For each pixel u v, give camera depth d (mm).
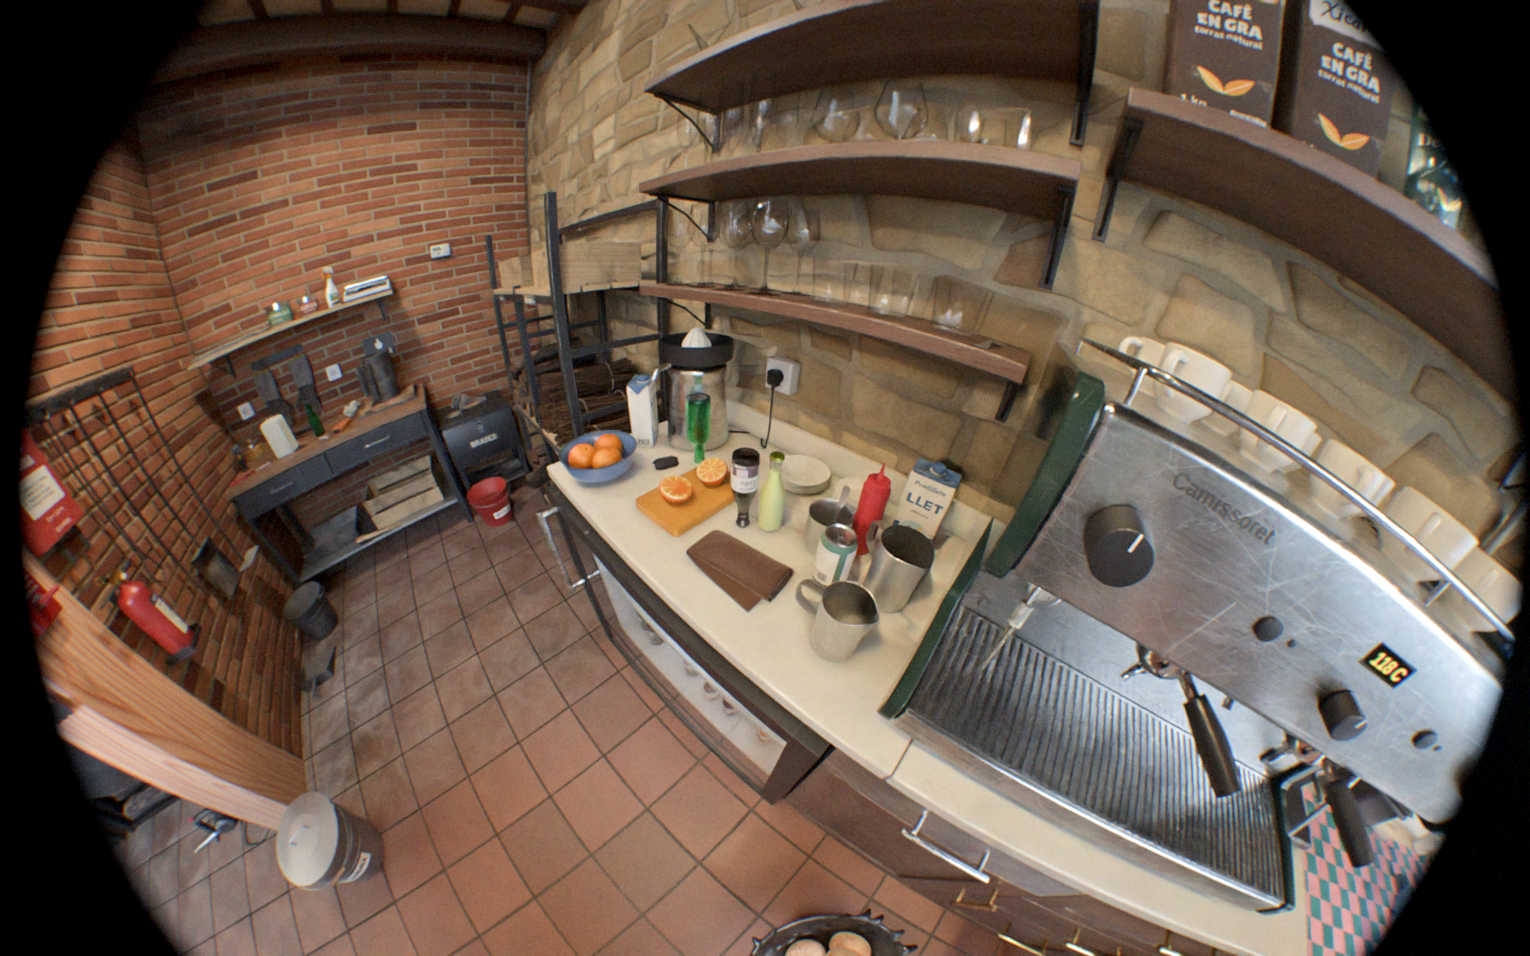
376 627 1130
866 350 762
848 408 869
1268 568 100
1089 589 200
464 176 1213
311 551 1123
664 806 896
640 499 746
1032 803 259
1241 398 171
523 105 1177
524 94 1135
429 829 595
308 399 1026
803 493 855
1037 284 477
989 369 407
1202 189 188
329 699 767
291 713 592
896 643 531
